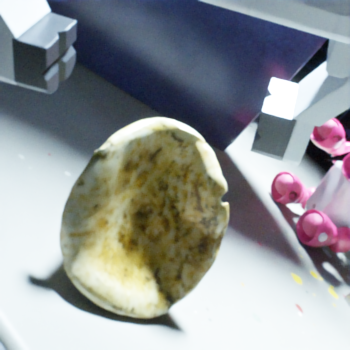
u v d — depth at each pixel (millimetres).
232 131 406
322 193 395
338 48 122
